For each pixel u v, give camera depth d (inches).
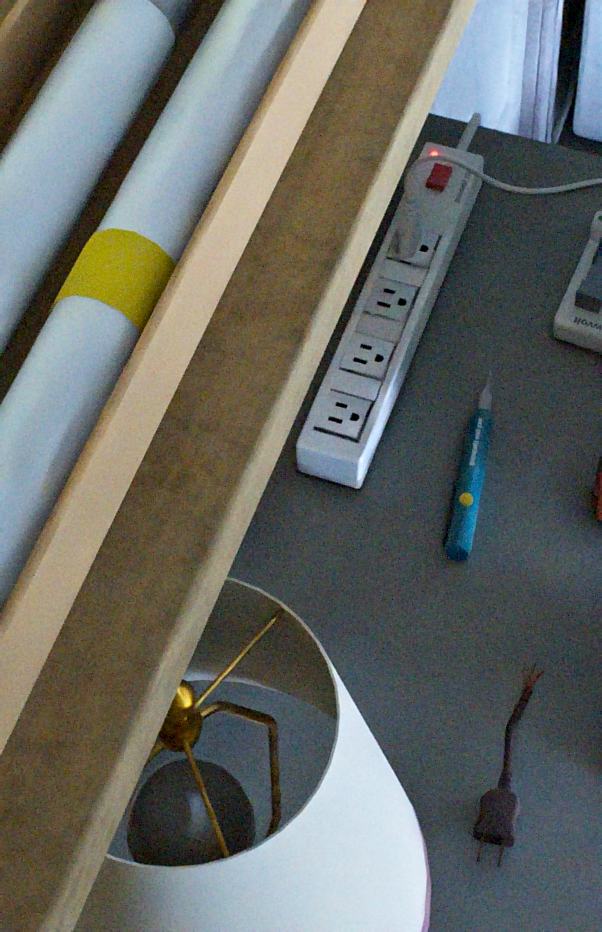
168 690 17.81
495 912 45.98
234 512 18.53
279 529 52.61
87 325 18.27
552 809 47.55
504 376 55.56
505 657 50.13
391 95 21.72
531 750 48.53
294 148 21.25
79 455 17.77
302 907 31.37
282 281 20.11
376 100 21.67
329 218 20.62
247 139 19.63
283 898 31.02
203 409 19.15
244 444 18.89
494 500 53.04
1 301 18.76
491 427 53.92
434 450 54.07
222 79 20.23
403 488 53.33
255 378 19.37
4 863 16.33
